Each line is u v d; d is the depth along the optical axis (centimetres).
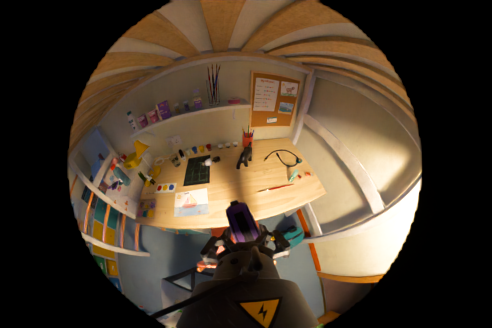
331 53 10.1
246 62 39.8
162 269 46.0
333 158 54.2
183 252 70.1
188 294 14.9
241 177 58.1
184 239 81.1
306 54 20.8
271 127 80.9
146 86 29.9
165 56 15.7
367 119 21.6
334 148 45.7
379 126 14.9
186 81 40.3
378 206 14.4
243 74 45.8
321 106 53.4
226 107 46.5
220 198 49.1
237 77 46.8
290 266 63.0
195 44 16.0
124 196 32.0
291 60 34.2
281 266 64.7
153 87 33.3
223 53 29.4
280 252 10.2
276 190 52.5
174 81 37.3
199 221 40.3
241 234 17.5
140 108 38.1
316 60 20.5
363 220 23.1
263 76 47.2
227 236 16.6
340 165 48.4
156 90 35.9
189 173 58.8
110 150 36.8
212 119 65.3
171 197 47.0
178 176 57.1
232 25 7.5
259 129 80.3
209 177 57.3
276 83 51.5
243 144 74.2
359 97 21.2
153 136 58.3
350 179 40.3
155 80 30.6
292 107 67.0
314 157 74.5
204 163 59.7
